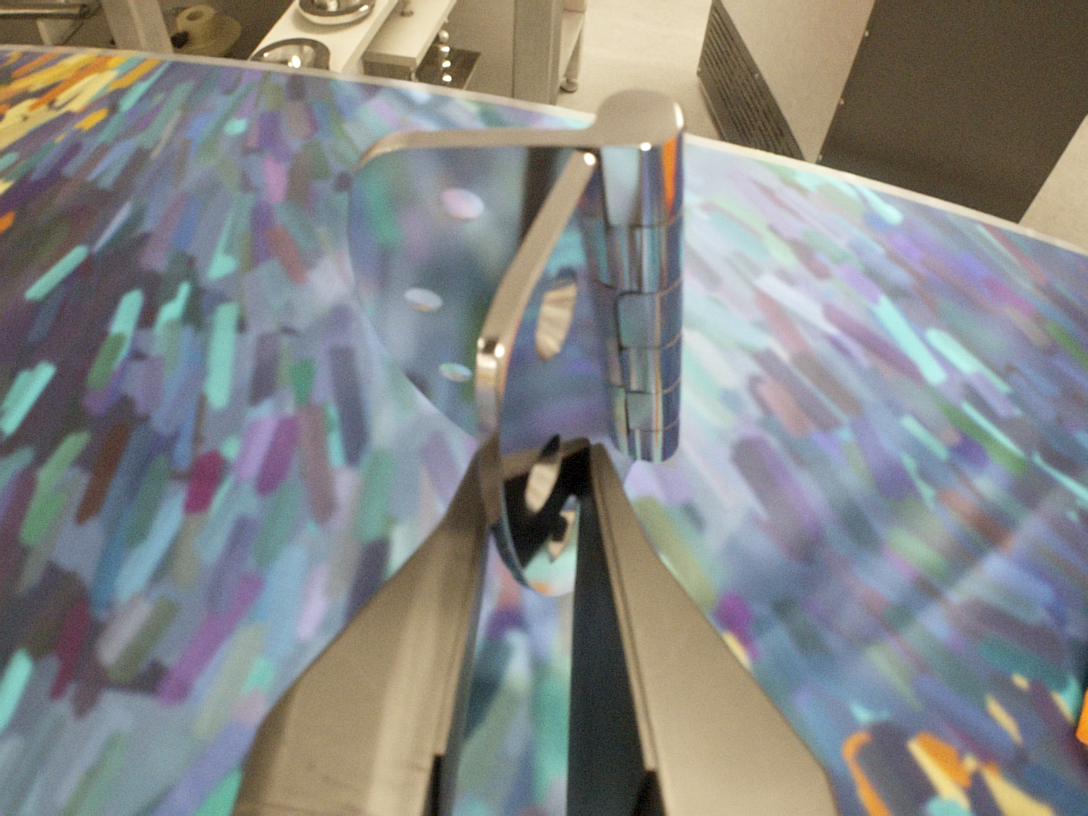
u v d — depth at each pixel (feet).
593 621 0.408
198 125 1.063
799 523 0.783
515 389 0.330
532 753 0.667
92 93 1.109
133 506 0.770
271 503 0.778
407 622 0.332
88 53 1.167
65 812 0.613
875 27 3.128
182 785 0.636
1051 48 3.243
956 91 3.470
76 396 0.833
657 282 0.421
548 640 0.719
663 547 0.767
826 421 0.843
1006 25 3.126
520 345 0.320
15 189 1.002
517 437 0.350
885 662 0.711
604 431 0.500
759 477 0.808
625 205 0.370
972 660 0.710
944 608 0.738
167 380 0.846
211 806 0.629
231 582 0.735
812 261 0.959
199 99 1.093
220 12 2.995
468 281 0.445
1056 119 3.658
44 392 0.834
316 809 0.249
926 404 0.859
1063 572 0.756
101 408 0.826
